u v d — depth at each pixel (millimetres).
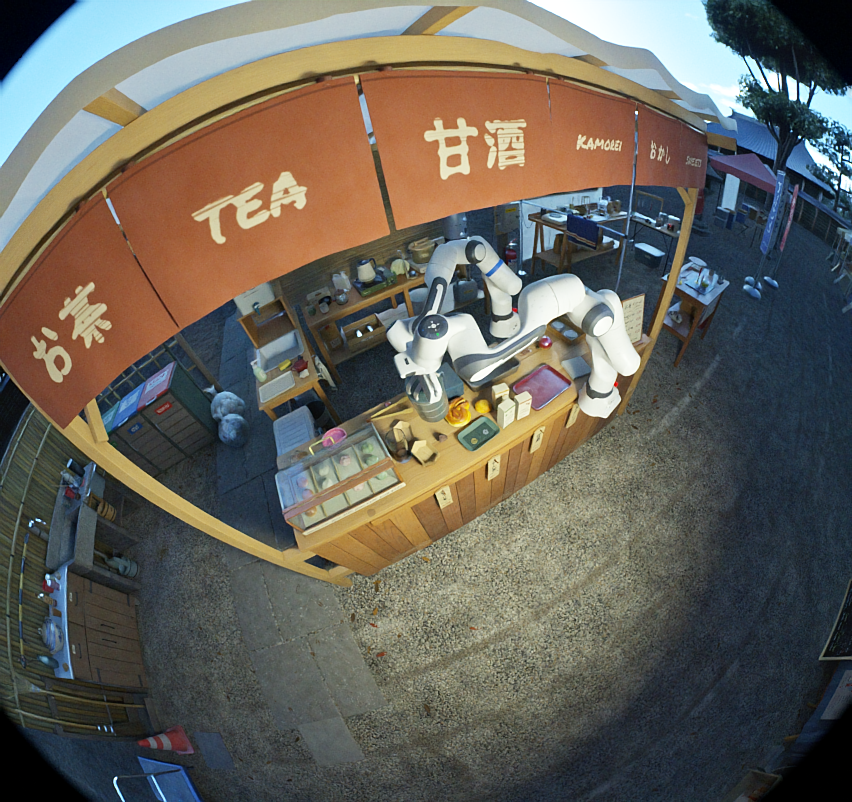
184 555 1868
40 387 234
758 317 2524
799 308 2475
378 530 1244
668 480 1674
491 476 1372
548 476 1940
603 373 1054
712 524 1355
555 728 849
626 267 3626
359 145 334
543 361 1468
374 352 3127
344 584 1572
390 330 1138
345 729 986
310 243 411
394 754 863
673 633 1012
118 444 1958
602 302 723
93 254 219
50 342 221
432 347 697
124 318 304
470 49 281
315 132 293
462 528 1814
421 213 452
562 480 1885
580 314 750
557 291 690
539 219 3102
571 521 1694
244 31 99
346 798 592
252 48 167
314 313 2414
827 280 2964
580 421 1625
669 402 2080
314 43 215
